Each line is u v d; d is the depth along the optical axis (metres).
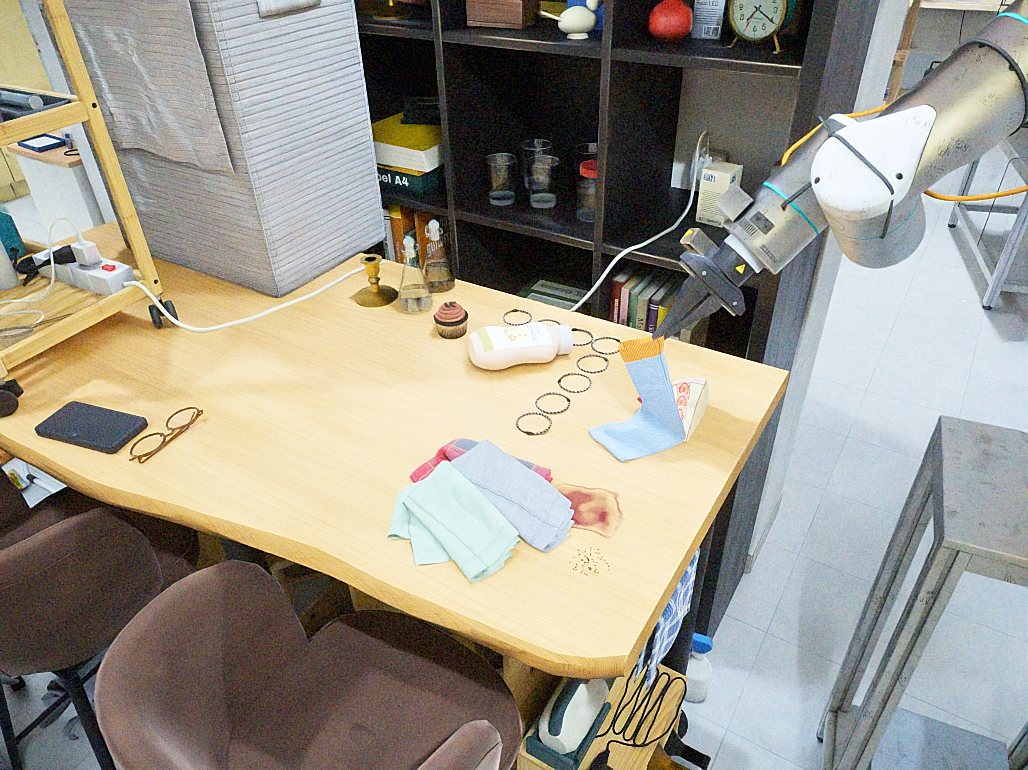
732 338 1.828
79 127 2.929
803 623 2.106
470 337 1.283
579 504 1.031
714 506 1.030
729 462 1.093
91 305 1.327
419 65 1.922
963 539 1.052
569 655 0.841
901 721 1.605
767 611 2.142
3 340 1.227
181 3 1.226
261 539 1.004
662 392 1.066
